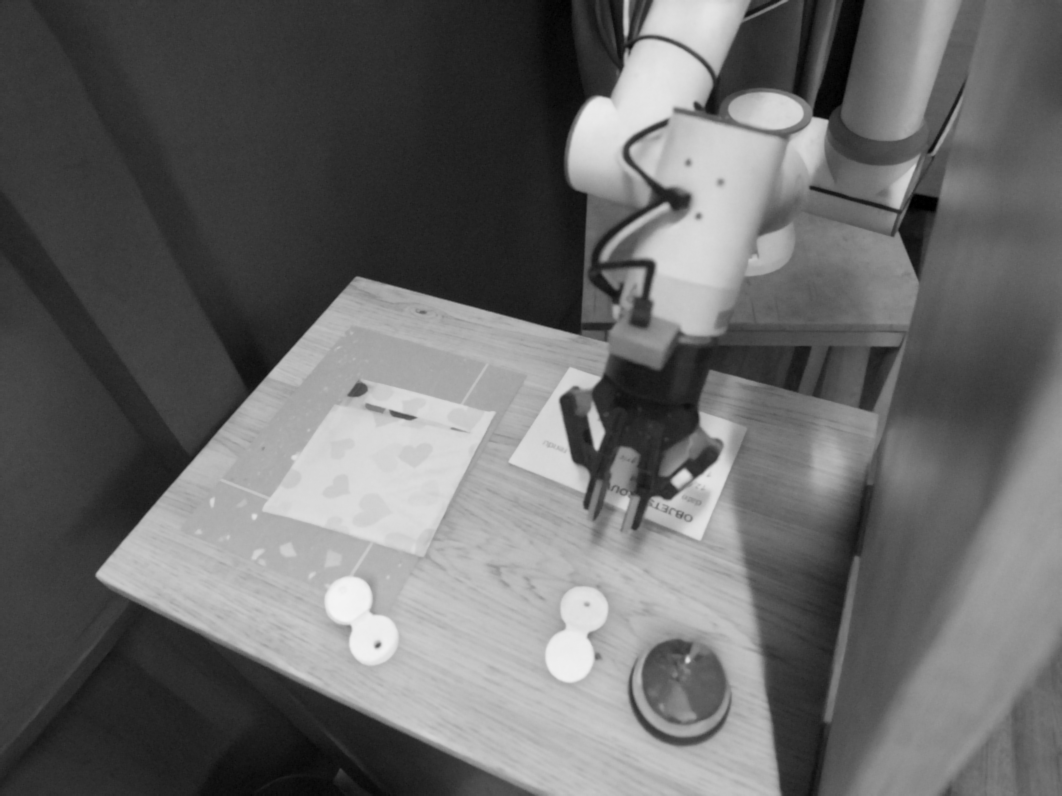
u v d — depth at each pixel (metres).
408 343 0.888
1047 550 0.153
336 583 0.652
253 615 0.669
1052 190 0.146
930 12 0.700
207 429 0.809
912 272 1.029
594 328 1.009
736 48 1.331
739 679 0.608
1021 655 0.184
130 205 0.643
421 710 0.606
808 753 0.567
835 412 0.783
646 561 0.682
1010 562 0.161
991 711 0.210
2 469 0.669
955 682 0.206
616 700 0.602
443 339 0.890
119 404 0.768
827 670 0.608
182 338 0.741
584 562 0.684
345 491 0.746
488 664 0.628
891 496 0.436
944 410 0.259
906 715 0.233
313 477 0.760
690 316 0.489
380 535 0.705
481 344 0.881
